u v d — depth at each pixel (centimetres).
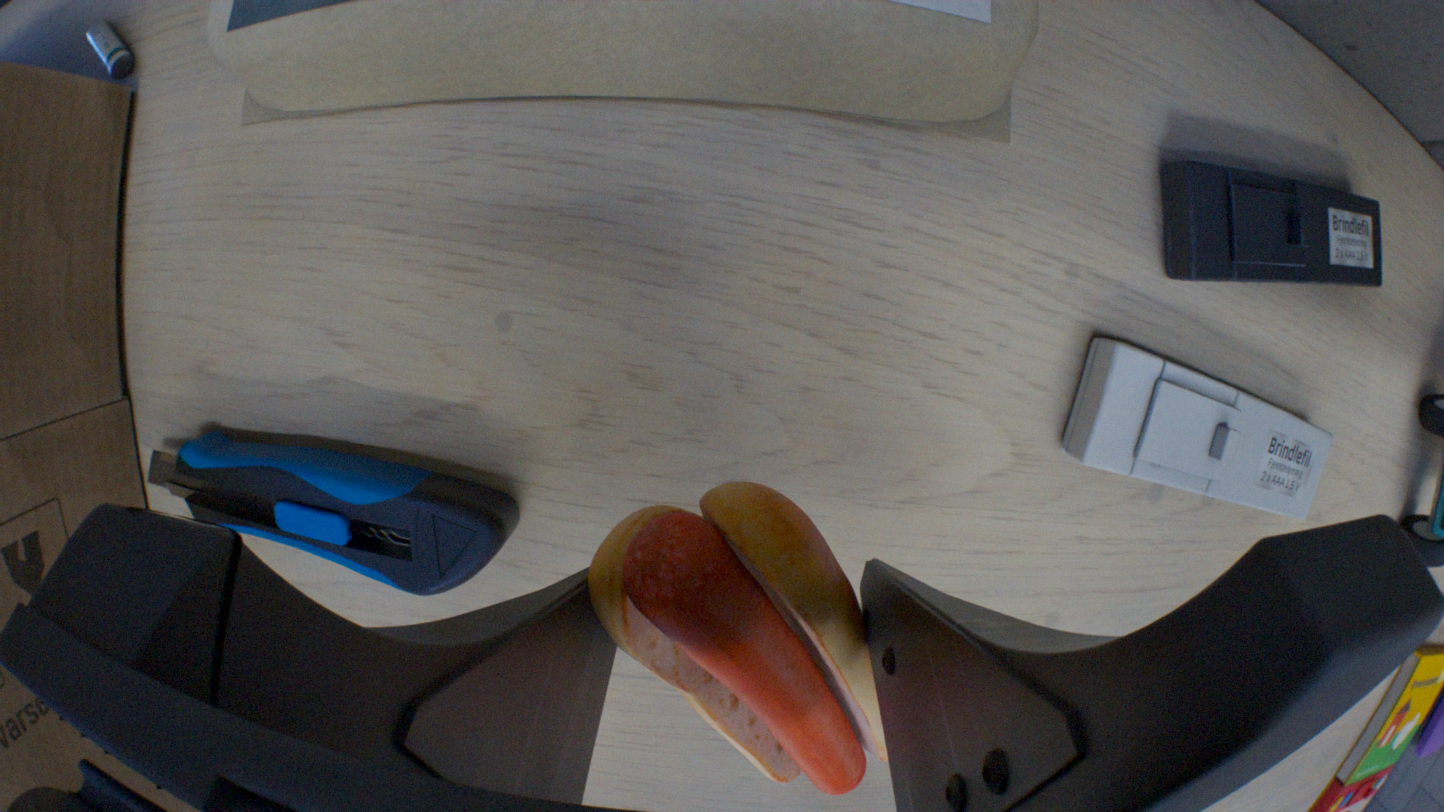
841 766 14.5
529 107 18.1
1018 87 18.0
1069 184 18.7
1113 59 17.6
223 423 20.2
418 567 18.8
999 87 13.6
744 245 19.1
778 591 9.4
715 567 9.2
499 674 6.8
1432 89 12.4
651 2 11.3
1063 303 19.6
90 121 14.2
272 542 21.3
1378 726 26.1
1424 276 19.0
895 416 20.4
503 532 18.8
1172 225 18.1
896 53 12.1
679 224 19.0
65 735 12.4
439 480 19.6
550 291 19.4
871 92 14.0
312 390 19.9
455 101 17.9
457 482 19.8
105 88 14.4
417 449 20.5
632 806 24.2
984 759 6.0
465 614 8.1
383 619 22.0
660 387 20.1
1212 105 17.8
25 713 10.4
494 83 14.3
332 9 10.9
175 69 16.8
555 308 19.5
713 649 9.8
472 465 20.6
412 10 11.1
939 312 19.6
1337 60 16.8
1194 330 19.8
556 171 18.6
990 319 19.7
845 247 19.2
